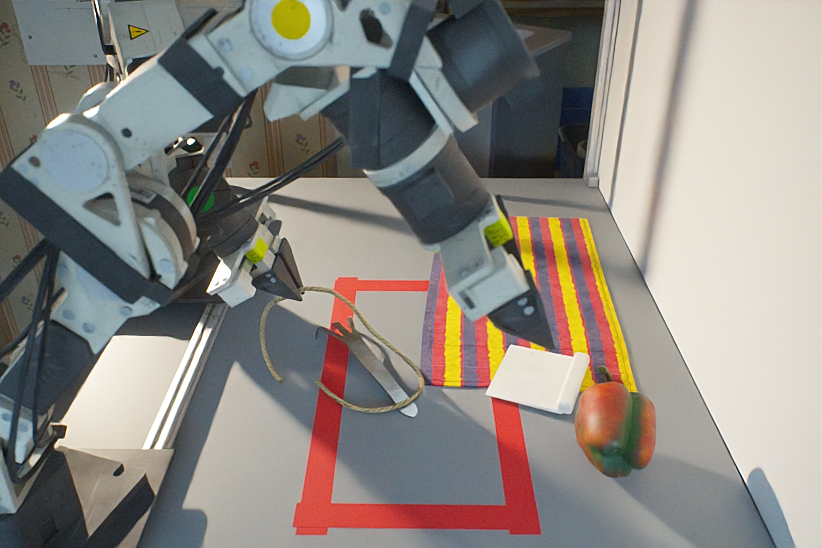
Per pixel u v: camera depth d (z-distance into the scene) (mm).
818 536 584
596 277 1041
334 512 688
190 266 499
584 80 3573
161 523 678
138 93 410
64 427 638
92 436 776
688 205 871
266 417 800
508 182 1329
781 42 648
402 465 739
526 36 2349
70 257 452
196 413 806
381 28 437
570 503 696
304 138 1828
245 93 411
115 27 732
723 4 773
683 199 887
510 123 2159
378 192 1295
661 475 725
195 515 686
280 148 1841
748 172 712
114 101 412
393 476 726
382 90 420
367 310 977
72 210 439
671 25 933
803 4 611
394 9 381
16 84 1758
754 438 697
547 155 2461
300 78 433
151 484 684
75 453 706
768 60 672
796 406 619
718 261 782
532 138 2320
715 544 655
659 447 758
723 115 771
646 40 1036
